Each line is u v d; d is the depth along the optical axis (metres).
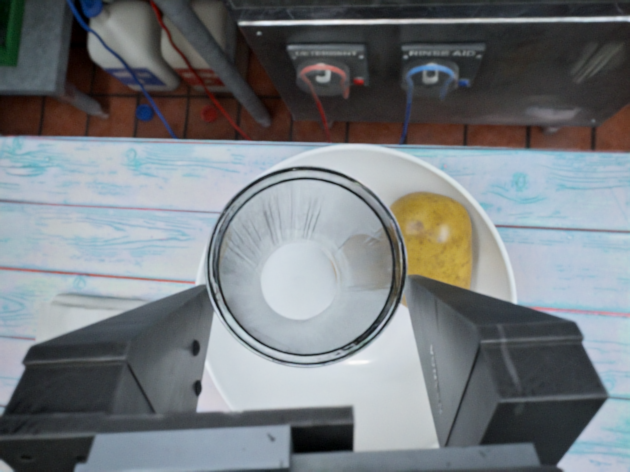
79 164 0.506
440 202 0.348
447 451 0.097
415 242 0.344
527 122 0.968
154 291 0.480
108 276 0.489
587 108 0.870
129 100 1.328
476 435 0.119
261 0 0.599
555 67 0.718
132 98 1.327
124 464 0.091
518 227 0.431
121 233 0.491
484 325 0.115
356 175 0.411
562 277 0.422
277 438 0.094
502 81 0.781
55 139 0.513
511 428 0.111
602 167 0.424
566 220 0.425
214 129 1.281
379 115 0.991
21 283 0.504
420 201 0.350
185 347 0.160
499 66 0.728
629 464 0.401
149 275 0.482
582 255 0.421
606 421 0.406
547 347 0.112
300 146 0.469
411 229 0.344
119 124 1.326
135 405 0.116
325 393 0.420
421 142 1.192
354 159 0.392
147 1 1.347
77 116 1.349
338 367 0.431
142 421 0.098
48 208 0.507
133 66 1.148
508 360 0.110
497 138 1.164
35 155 0.515
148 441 0.095
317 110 0.988
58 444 0.098
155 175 0.491
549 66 0.716
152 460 0.092
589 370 0.107
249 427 0.096
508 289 0.350
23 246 0.507
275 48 0.723
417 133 1.195
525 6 0.571
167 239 0.483
